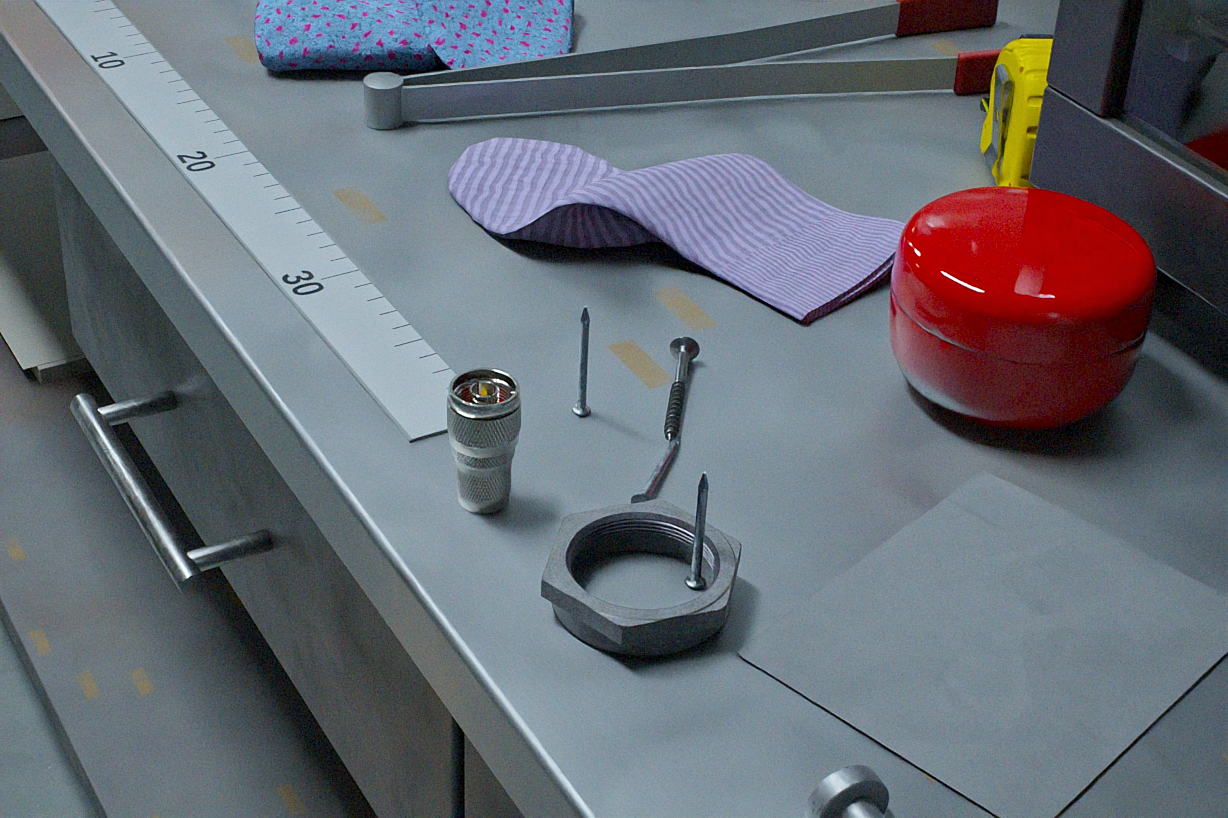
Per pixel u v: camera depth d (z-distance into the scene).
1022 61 0.741
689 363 0.669
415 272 0.710
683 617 0.541
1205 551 0.596
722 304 0.700
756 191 0.749
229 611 1.506
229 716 1.414
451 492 0.605
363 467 0.614
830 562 0.585
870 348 0.680
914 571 0.581
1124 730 0.530
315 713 0.806
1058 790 0.511
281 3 0.839
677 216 0.721
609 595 0.569
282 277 0.701
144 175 0.761
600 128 0.808
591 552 0.579
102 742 1.388
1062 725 0.530
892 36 0.892
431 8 0.834
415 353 0.665
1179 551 0.595
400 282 0.704
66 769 1.615
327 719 0.793
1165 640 0.560
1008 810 0.504
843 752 0.520
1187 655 0.555
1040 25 0.908
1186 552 0.595
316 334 0.675
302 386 0.649
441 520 0.594
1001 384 0.619
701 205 0.730
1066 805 0.506
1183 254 0.653
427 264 0.715
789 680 0.541
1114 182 0.673
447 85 0.798
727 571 0.557
